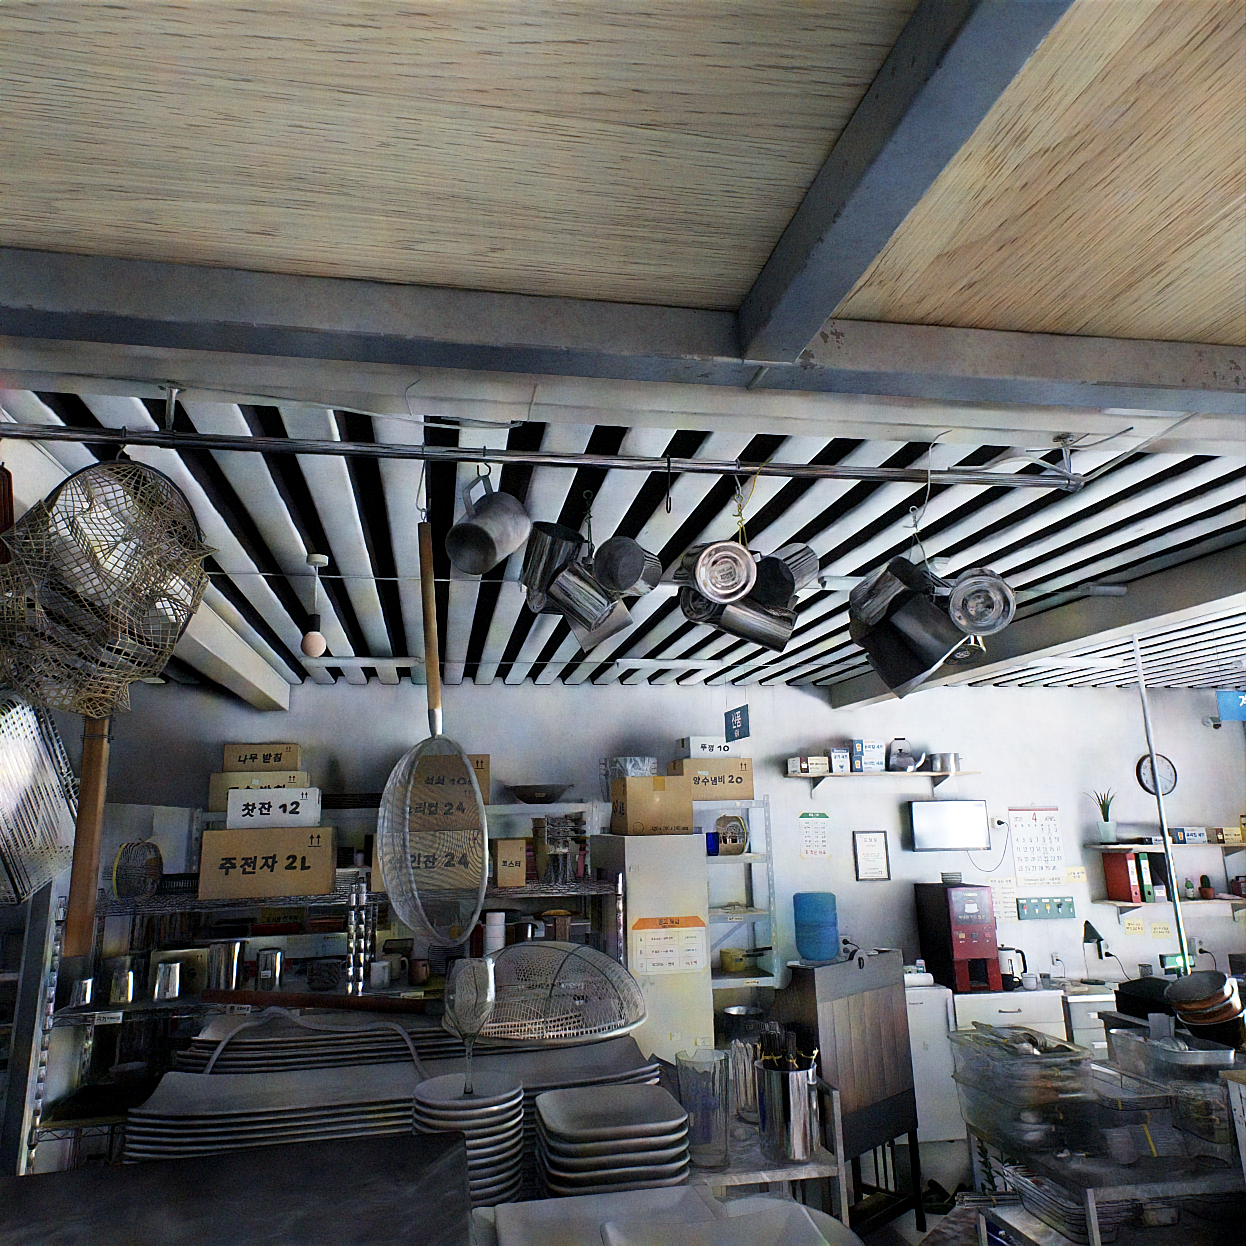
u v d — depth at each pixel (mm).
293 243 438
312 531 3081
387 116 362
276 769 5501
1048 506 2872
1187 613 3611
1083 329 534
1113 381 536
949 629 1620
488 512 1592
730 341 497
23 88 348
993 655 4715
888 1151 5524
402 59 336
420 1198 601
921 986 5828
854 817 6468
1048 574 3786
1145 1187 1994
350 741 5967
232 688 4937
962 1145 5613
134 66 339
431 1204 583
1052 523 3023
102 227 426
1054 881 6627
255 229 428
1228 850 6874
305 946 5671
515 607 4005
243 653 4528
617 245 444
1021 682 6679
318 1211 592
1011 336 530
